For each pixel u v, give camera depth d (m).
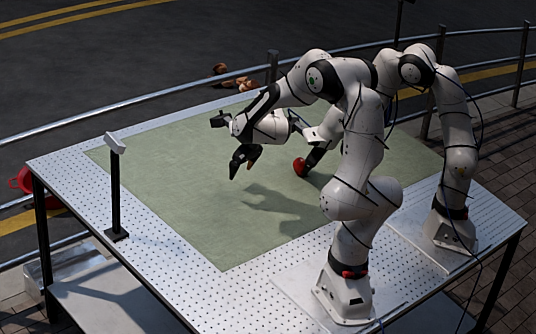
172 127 2.649
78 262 3.132
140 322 2.750
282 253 2.102
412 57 1.734
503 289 3.134
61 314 3.125
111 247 2.164
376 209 1.690
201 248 2.128
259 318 1.913
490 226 2.191
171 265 2.080
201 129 2.634
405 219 2.197
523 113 4.615
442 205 2.026
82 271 2.974
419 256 2.078
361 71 1.587
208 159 2.479
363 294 1.840
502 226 2.192
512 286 3.148
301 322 1.897
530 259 3.299
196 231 2.187
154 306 2.809
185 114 2.725
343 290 1.847
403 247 2.111
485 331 2.938
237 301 1.963
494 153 4.091
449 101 1.772
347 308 1.846
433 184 2.368
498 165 3.981
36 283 3.046
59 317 3.113
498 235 2.155
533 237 3.438
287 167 2.436
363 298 1.839
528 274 3.212
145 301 2.831
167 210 2.268
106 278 2.937
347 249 1.797
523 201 3.694
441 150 4.073
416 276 2.012
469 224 2.042
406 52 1.776
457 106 1.770
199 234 2.176
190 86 2.891
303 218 2.221
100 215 2.265
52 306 3.029
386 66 1.855
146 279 2.041
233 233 2.174
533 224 3.528
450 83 1.738
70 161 2.501
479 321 2.618
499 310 3.031
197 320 1.917
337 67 1.568
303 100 1.778
